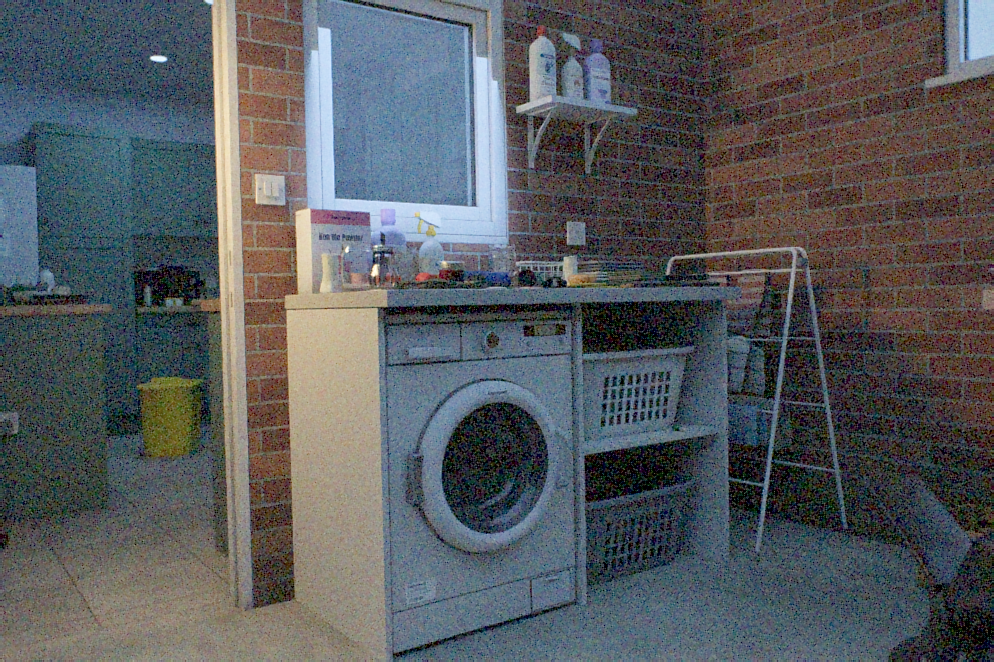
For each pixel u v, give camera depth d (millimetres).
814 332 3115
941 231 2720
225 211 2396
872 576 2565
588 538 2507
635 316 3033
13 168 5363
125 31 4925
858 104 2941
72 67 5617
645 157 3311
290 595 2469
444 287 2087
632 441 2503
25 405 3500
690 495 2845
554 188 3041
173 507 3678
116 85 6089
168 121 6572
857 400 2982
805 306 3143
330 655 2071
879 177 2887
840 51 2991
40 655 2104
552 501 2318
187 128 6658
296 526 2447
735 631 2165
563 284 2282
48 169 5576
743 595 2427
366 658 2048
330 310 2200
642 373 2612
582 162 3119
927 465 2783
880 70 2871
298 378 2396
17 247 5381
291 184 2460
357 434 2091
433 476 2038
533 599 2281
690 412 2833
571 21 3082
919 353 2793
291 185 2460
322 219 2373
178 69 5725
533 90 2871
